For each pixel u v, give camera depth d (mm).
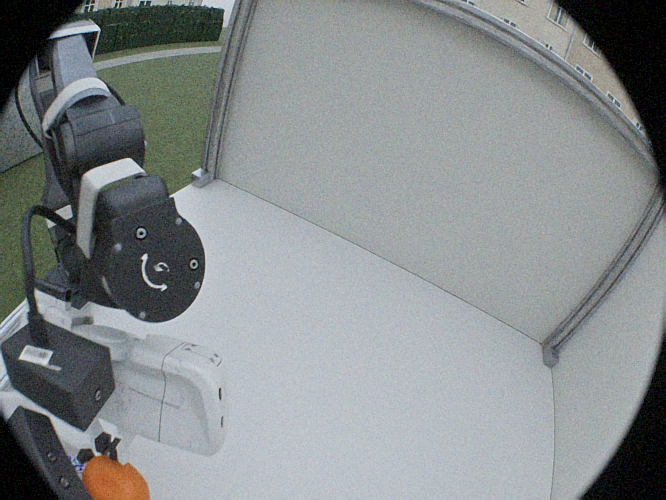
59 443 115
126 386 180
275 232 754
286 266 681
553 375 642
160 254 149
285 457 391
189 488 313
